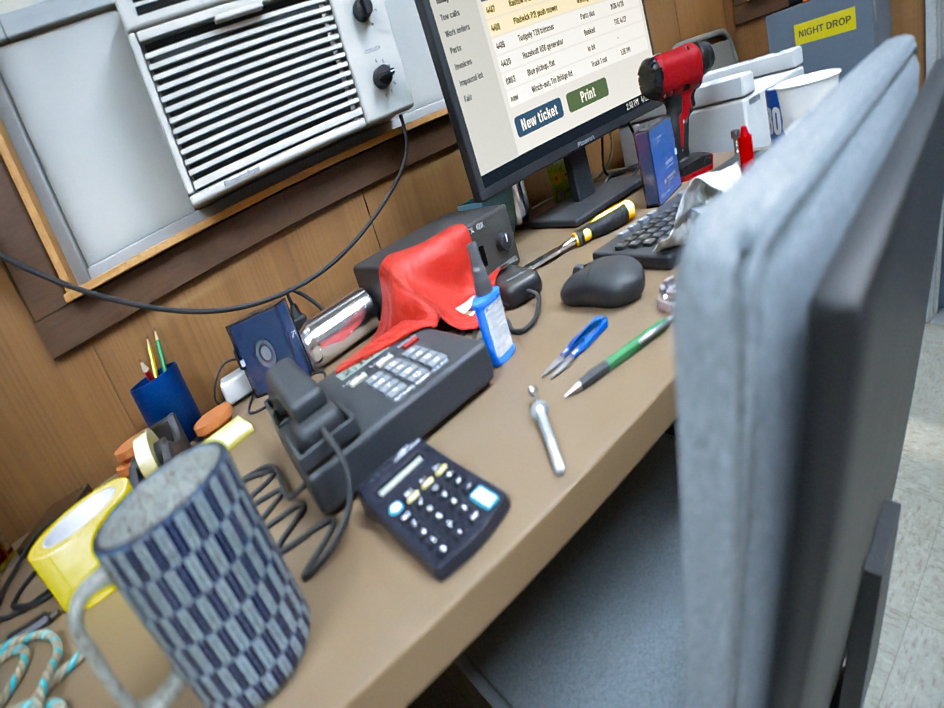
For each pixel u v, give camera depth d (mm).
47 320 617
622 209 727
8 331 597
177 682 226
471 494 315
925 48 1120
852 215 170
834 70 570
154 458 520
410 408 405
